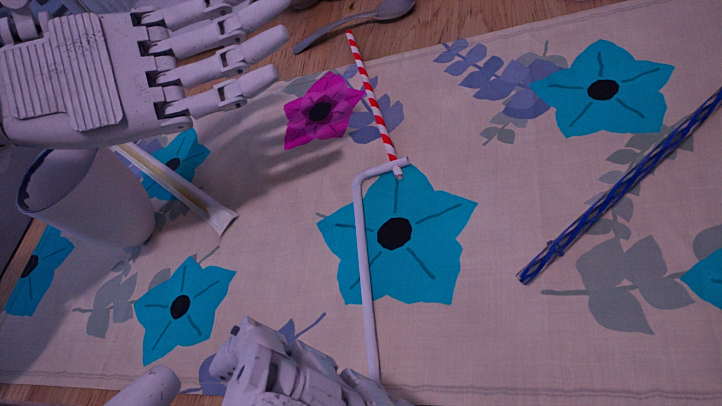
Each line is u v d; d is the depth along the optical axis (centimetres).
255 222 40.9
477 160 35.7
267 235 39.6
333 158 41.4
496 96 38.2
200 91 55.5
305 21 54.9
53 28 29.4
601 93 34.6
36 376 41.2
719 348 24.0
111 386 37.5
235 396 11.4
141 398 13.0
